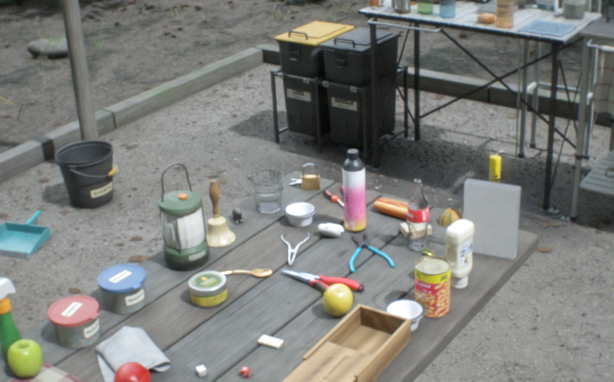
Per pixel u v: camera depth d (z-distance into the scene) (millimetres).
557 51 3504
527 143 4521
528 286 3282
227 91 5513
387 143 4614
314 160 4461
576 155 3588
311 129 4572
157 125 5037
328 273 2001
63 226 3935
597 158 4313
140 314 1883
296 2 7386
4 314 1686
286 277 1995
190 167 4464
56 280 3502
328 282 1950
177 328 1828
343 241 2133
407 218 2052
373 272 1994
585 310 3109
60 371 1701
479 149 4484
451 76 5237
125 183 4329
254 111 5156
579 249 3509
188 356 1736
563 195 3959
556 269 3380
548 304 3162
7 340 1704
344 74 4290
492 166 2051
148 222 3931
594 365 2813
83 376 1687
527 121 4803
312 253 2088
